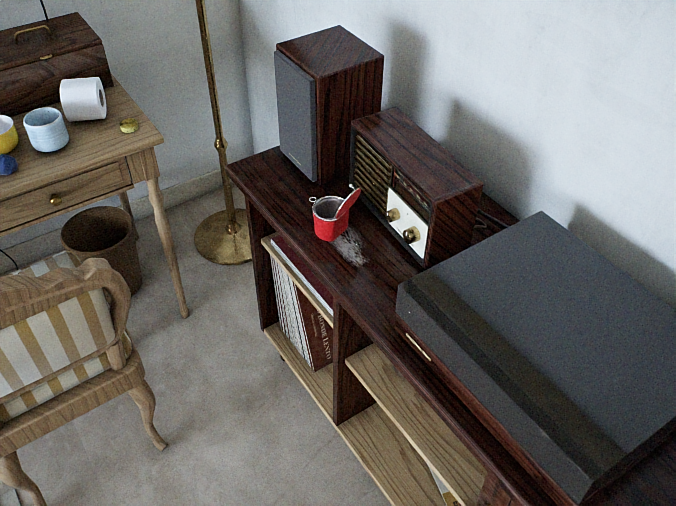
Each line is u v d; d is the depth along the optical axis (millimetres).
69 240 2122
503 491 1039
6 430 1438
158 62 2182
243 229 2431
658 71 1020
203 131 2457
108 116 1714
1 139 1547
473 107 1420
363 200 1427
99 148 1614
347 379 1615
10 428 1442
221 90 2392
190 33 2184
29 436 1476
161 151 2403
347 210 1344
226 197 2304
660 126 1055
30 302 1188
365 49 1372
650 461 1017
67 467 1800
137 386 1611
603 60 1096
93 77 1663
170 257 1968
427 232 1223
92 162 1585
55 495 1744
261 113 2437
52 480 1773
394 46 1574
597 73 1116
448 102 1485
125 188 1718
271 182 1496
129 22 2043
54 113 1595
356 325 1480
